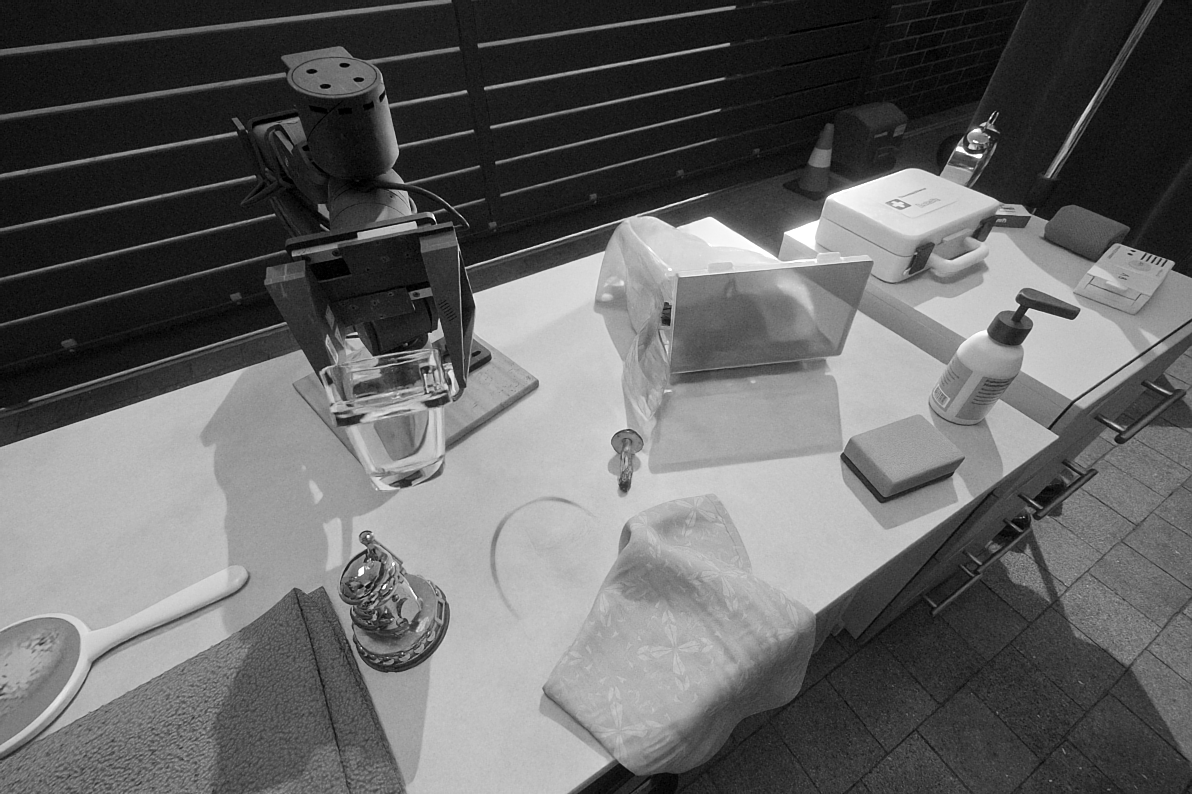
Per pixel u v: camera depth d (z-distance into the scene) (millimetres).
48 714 406
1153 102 845
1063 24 912
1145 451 1557
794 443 597
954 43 3248
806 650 487
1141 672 1140
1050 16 916
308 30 1528
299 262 354
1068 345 678
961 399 590
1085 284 742
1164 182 891
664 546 465
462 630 457
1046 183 908
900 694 1116
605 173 2337
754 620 445
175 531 528
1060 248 843
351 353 697
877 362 690
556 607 470
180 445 606
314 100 343
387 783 368
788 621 453
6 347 1618
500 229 2183
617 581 464
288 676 412
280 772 369
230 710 397
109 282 1651
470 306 410
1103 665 1151
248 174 1665
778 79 2512
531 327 750
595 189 2362
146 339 1781
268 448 601
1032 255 829
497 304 790
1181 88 818
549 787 379
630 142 2306
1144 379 755
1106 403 688
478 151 2009
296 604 447
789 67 2502
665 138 2387
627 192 2399
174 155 1545
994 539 1364
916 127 3405
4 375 1617
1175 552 1332
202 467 583
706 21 2143
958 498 543
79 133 1416
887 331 734
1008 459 577
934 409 625
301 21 1509
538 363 697
